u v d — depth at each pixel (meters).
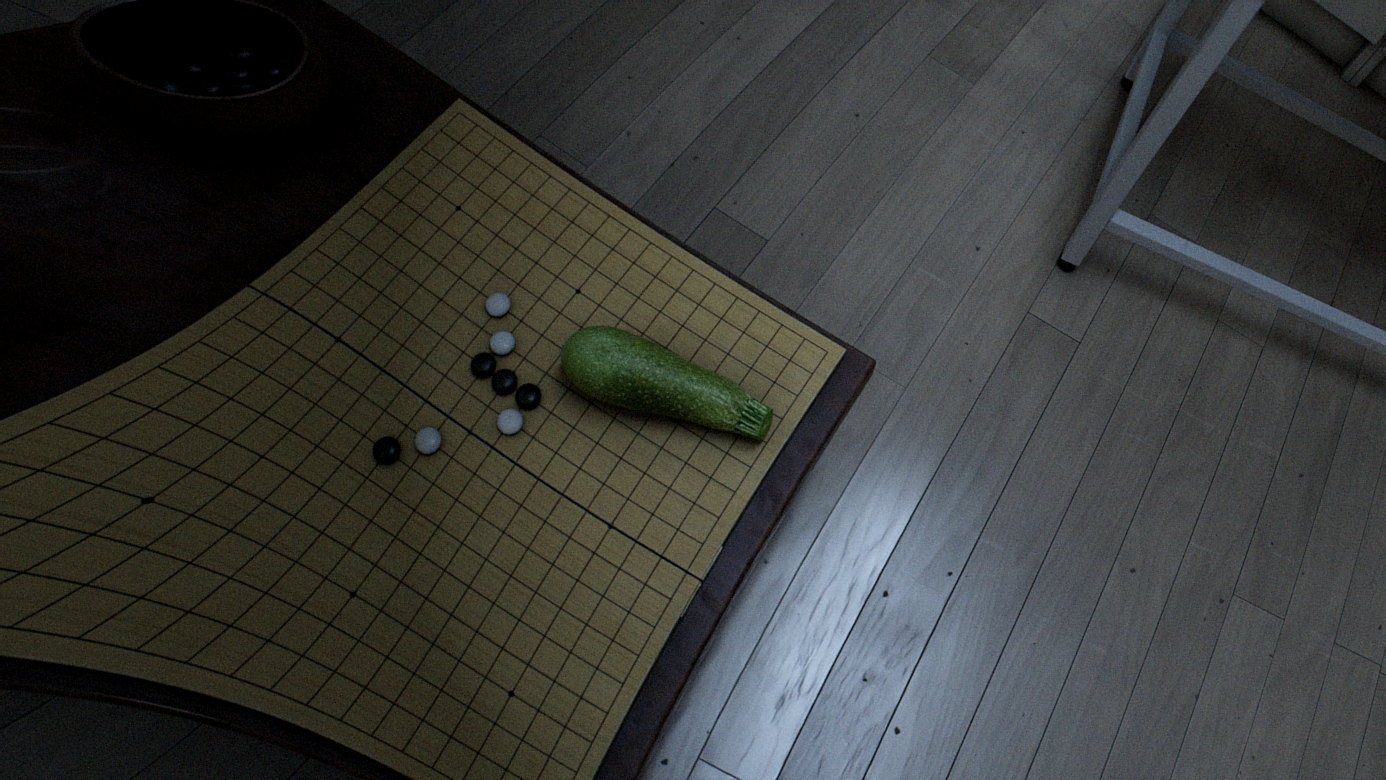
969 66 1.287
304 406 0.498
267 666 0.437
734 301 0.729
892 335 1.065
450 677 0.496
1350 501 1.323
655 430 0.652
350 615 0.471
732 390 0.666
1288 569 1.222
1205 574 1.155
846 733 0.858
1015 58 1.338
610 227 0.689
